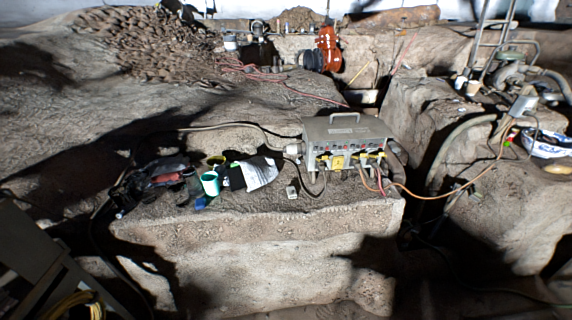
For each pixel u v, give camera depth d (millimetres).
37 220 798
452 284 1501
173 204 951
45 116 1401
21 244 640
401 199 989
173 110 1444
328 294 1364
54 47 2213
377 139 954
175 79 2147
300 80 2087
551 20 7448
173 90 1671
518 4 7044
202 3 5042
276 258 1185
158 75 2278
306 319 1322
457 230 1537
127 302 1165
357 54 4780
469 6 6697
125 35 2875
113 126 1233
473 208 1423
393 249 1175
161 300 1200
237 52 2924
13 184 832
